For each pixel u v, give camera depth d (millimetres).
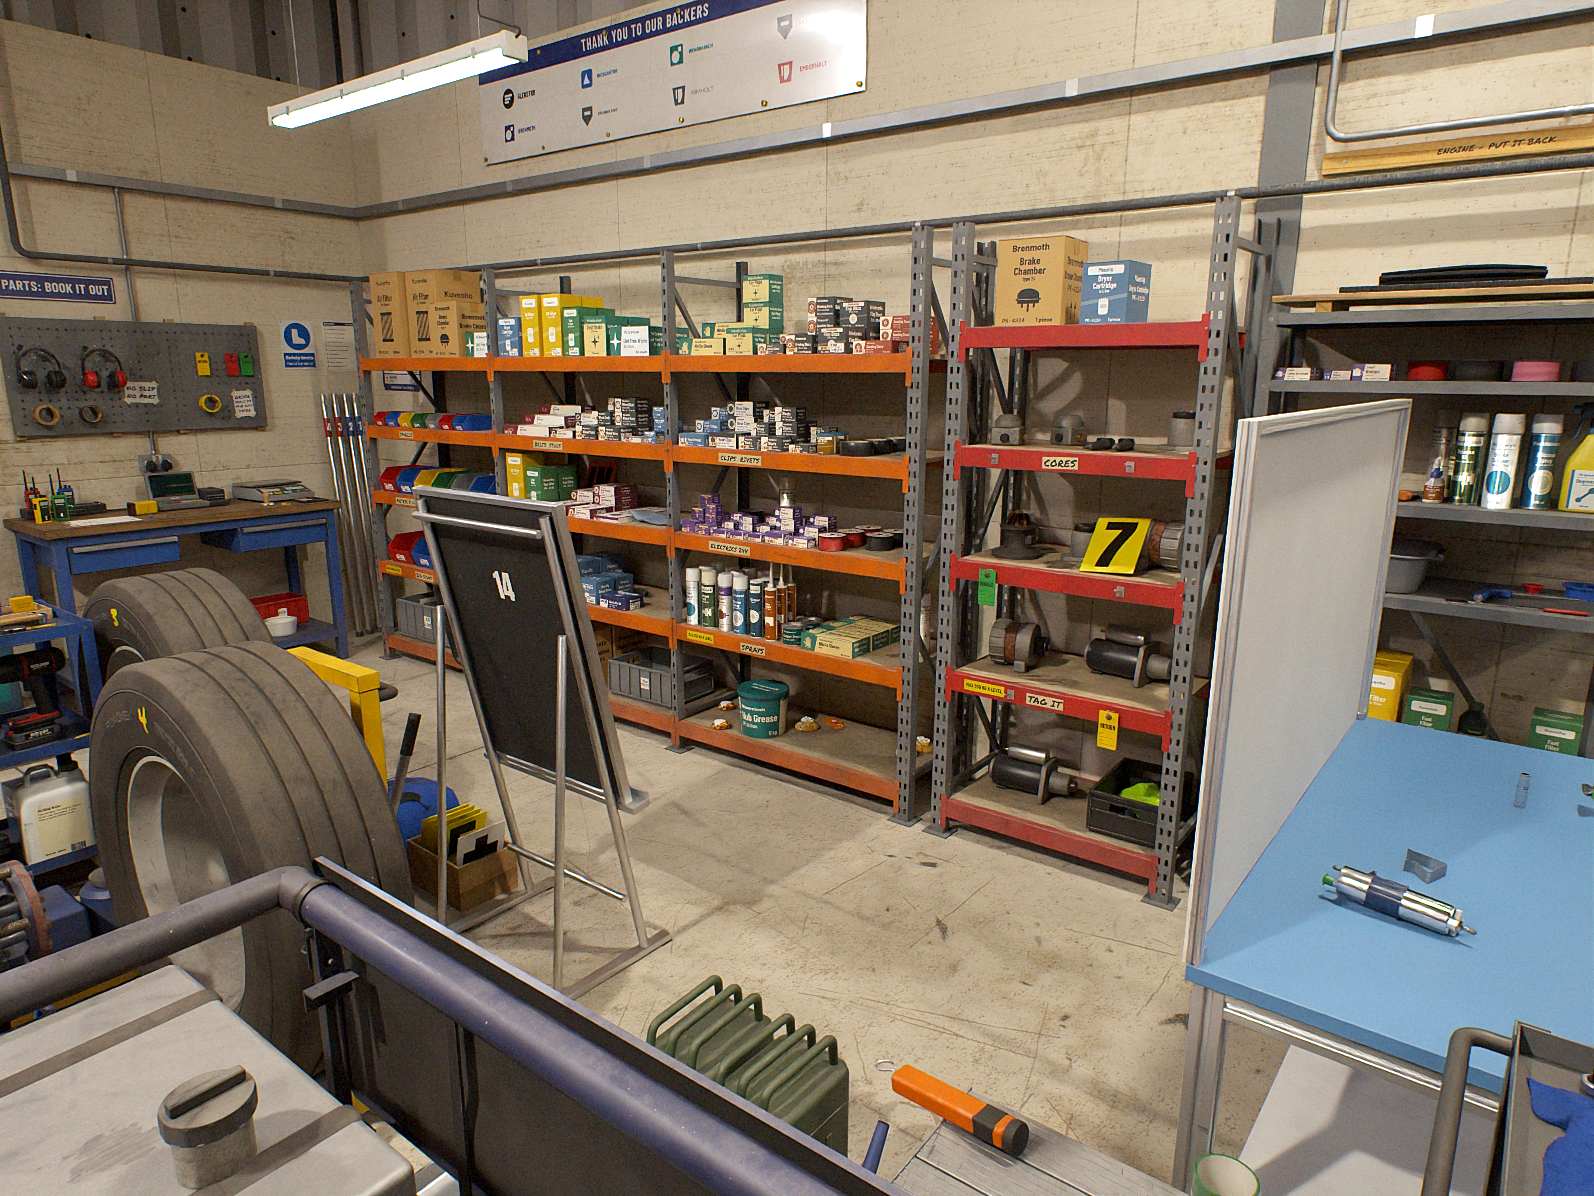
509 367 4620
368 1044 1539
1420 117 2776
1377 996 1449
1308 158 2957
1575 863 1843
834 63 3852
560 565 2400
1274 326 2732
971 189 3616
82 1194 962
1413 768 2283
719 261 4385
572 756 2741
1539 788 2176
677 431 4095
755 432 3924
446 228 5524
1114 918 3051
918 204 3755
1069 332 2983
